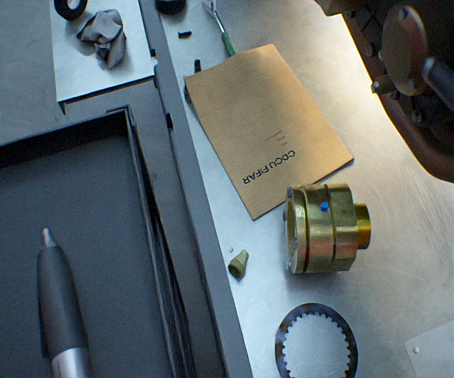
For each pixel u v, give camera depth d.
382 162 0.786
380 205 0.748
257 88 0.855
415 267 0.699
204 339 1.412
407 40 0.464
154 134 1.765
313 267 0.633
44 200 0.556
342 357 0.641
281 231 0.730
